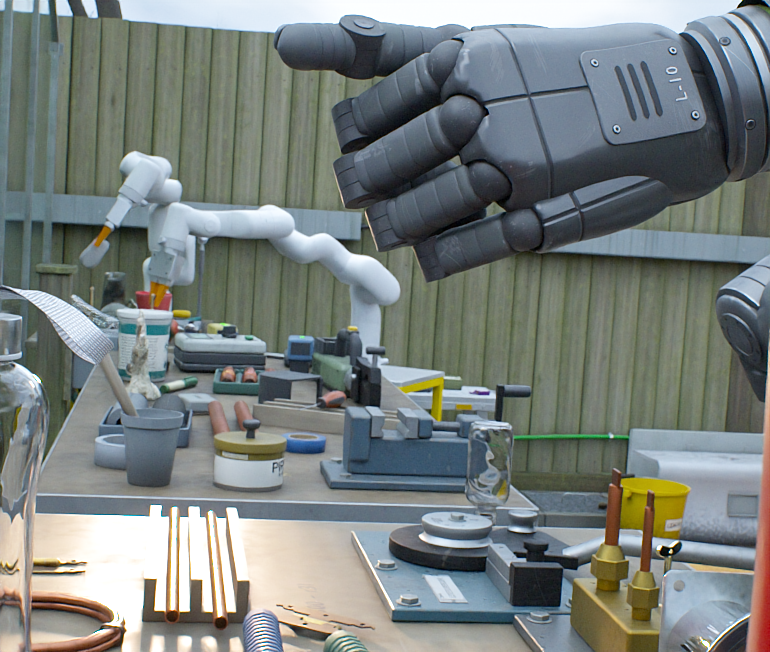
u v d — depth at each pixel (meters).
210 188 5.123
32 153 4.029
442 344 5.306
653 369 5.432
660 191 0.464
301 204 5.174
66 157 5.041
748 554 1.038
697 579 0.764
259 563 1.073
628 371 5.417
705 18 0.478
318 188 5.181
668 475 4.956
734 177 0.483
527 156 0.436
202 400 2.184
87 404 2.223
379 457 1.708
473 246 0.453
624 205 0.456
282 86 5.122
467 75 0.440
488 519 1.106
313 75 5.134
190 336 2.752
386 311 5.264
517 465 5.390
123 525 1.170
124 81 5.035
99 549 1.086
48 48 4.621
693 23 0.481
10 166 3.708
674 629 0.761
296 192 5.169
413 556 1.058
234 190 5.140
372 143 0.465
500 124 0.437
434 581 1.011
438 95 0.453
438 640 0.906
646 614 0.832
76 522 1.170
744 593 0.766
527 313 5.339
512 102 0.440
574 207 0.446
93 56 5.013
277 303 5.191
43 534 1.122
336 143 5.169
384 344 5.274
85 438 1.911
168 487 1.619
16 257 5.044
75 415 2.105
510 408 5.369
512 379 5.360
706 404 5.485
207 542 1.076
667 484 4.894
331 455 1.897
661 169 0.461
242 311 5.180
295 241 4.143
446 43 0.448
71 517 1.187
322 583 1.027
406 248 5.245
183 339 2.717
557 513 4.888
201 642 0.872
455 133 0.439
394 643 0.894
